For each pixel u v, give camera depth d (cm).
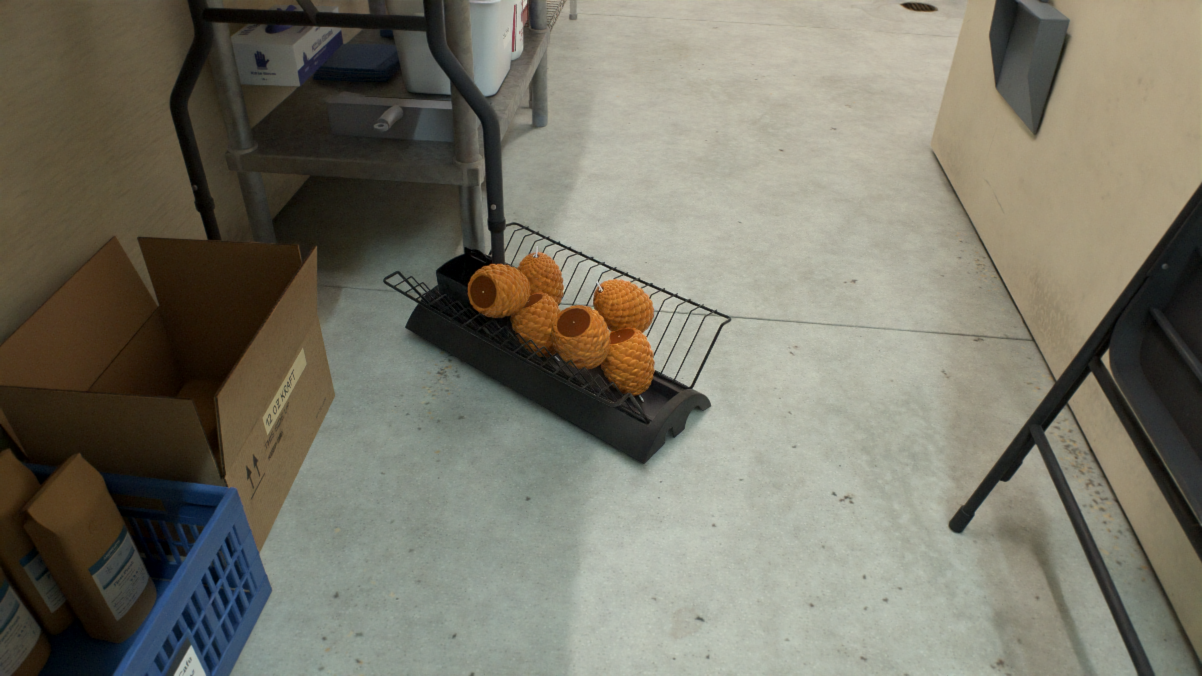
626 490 117.9
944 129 205.2
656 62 265.7
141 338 119.8
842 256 171.4
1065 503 90.8
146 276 132.8
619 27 295.3
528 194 189.8
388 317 149.9
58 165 110.8
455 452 123.0
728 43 283.9
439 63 112.6
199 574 84.6
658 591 104.3
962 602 103.9
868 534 112.5
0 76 99.3
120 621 93.9
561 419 129.4
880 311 155.6
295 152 146.5
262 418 106.1
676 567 107.3
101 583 89.9
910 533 112.7
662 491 117.9
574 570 106.6
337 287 158.0
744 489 118.6
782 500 117.1
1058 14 141.5
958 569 108.0
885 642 99.1
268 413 107.6
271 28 146.9
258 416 104.7
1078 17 138.8
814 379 138.9
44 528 84.6
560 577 105.6
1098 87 130.8
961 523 111.6
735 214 184.7
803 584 105.6
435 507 114.4
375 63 176.3
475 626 99.5
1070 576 107.3
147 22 127.2
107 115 119.9
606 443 125.4
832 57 275.3
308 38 145.7
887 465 123.1
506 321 138.0
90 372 109.0
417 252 168.2
